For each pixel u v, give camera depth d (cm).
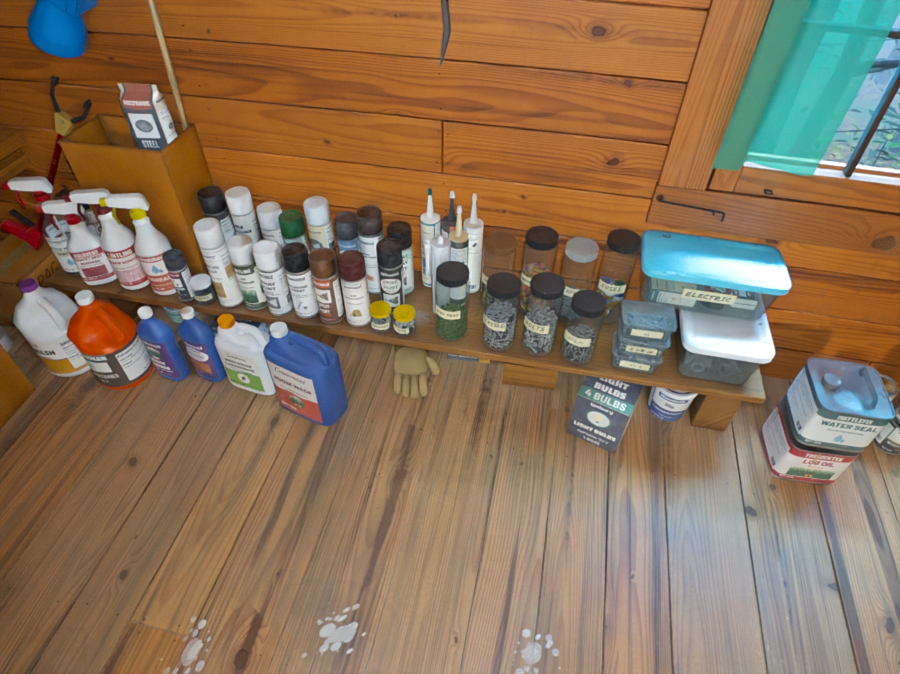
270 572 127.6
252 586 125.4
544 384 163.3
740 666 114.9
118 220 145.2
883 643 117.8
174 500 139.5
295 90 136.8
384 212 156.9
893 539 133.8
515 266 160.2
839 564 129.6
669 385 140.0
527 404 161.1
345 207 158.5
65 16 125.2
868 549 132.1
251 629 119.2
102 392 162.6
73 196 141.3
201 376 166.1
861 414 124.8
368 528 135.2
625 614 122.0
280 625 119.9
